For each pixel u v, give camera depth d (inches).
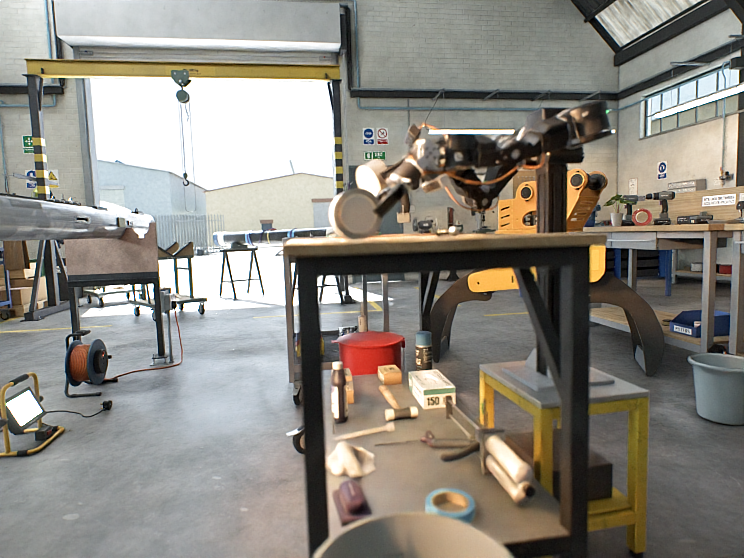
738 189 122.76
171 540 56.49
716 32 271.92
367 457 49.62
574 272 35.32
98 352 113.11
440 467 48.27
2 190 297.71
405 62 329.22
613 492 53.20
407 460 49.97
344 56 322.60
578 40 347.00
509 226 124.52
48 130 298.81
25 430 89.51
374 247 32.06
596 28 351.51
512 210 123.28
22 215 83.52
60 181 302.33
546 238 33.91
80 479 71.69
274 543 55.33
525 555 36.71
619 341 145.50
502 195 348.16
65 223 99.10
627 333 155.80
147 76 238.18
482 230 320.51
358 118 327.55
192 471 73.03
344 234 40.58
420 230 330.18
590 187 115.03
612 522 49.70
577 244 34.32
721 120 271.31
